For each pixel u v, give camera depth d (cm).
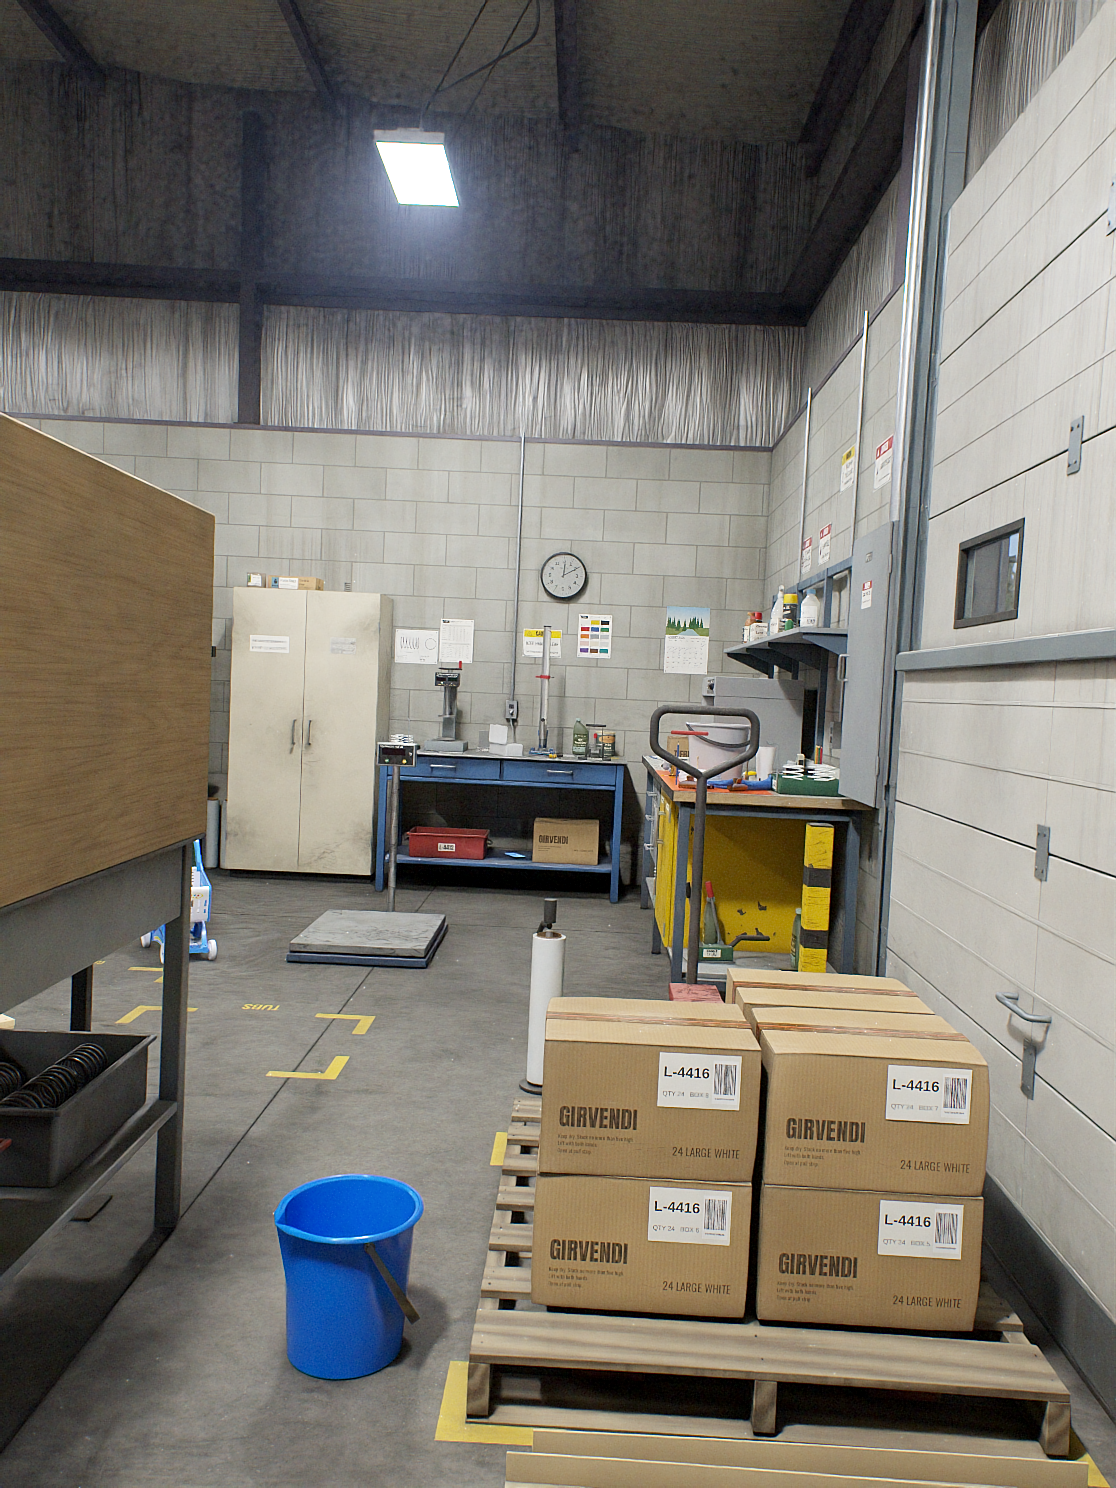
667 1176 210.3
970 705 296.6
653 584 736.4
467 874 749.2
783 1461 188.6
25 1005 425.9
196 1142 308.3
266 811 702.4
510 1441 193.1
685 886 435.8
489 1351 197.4
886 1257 210.4
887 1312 210.9
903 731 357.0
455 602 739.8
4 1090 233.0
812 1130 209.4
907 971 341.4
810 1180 209.9
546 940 354.0
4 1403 198.6
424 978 487.3
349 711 697.9
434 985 476.7
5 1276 183.0
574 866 686.0
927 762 330.8
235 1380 206.6
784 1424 198.7
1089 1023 221.5
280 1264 246.8
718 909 481.8
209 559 253.6
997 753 275.9
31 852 178.2
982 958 279.3
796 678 581.7
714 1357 198.8
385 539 738.6
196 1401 200.4
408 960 502.5
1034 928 249.3
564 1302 212.1
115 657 205.9
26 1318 223.8
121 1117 241.4
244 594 695.5
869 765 381.5
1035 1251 241.9
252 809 702.5
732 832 479.9
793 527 638.8
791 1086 209.0
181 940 255.1
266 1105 336.4
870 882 435.1
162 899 243.0
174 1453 187.4
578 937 581.5
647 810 662.2
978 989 281.7
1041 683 251.6
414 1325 225.8
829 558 538.0
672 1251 210.9
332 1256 204.8
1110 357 237.5
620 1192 210.6
